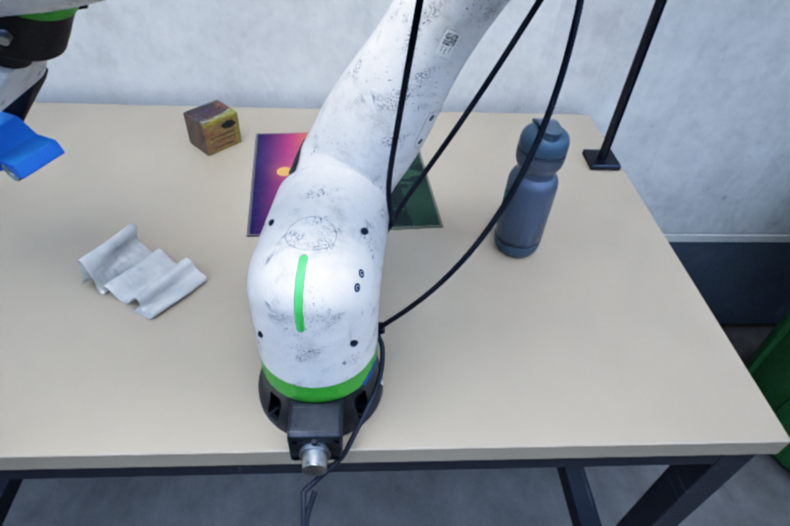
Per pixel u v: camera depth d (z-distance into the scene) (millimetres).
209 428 631
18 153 605
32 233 856
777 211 1519
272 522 1320
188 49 1126
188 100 1205
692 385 708
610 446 644
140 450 608
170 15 1078
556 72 1200
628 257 883
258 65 1157
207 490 1368
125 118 1119
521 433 646
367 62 548
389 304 784
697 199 1475
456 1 482
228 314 756
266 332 526
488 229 521
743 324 1868
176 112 1147
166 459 617
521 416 663
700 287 1723
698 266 1654
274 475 1404
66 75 1153
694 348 753
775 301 1790
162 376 679
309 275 477
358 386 603
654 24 889
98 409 642
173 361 696
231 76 1171
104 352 701
